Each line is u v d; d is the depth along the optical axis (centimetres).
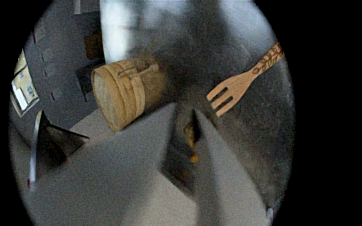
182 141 35.2
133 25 24.7
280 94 7.2
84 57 166.1
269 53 6.1
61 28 90.3
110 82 27.9
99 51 158.0
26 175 68.3
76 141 40.2
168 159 40.1
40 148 16.4
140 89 35.5
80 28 123.1
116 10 24.6
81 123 55.2
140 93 36.0
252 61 10.1
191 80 22.5
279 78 6.4
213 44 14.5
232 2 6.8
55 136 29.4
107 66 30.4
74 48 136.7
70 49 130.5
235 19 8.5
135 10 20.9
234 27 9.5
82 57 162.2
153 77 30.8
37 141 15.9
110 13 27.0
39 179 10.8
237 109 16.7
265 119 11.7
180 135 34.6
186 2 12.6
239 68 12.9
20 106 76.3
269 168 12.6
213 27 12.5
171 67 24.6
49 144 23.8
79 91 193.3
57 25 79.7
